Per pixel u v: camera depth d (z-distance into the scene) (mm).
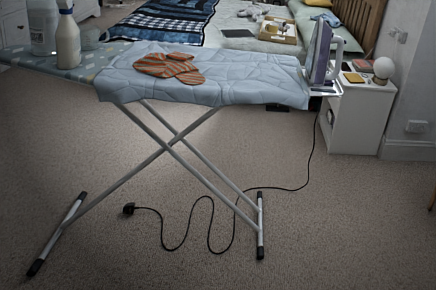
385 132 2199
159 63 1135
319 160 2077
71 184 1579
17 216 1395
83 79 988
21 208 1430
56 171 1636
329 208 1723
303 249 1473
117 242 1356
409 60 2005
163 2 2920
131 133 1991
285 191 1778
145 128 1194
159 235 1414
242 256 1392
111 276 1237
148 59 1119
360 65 2200
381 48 2424
